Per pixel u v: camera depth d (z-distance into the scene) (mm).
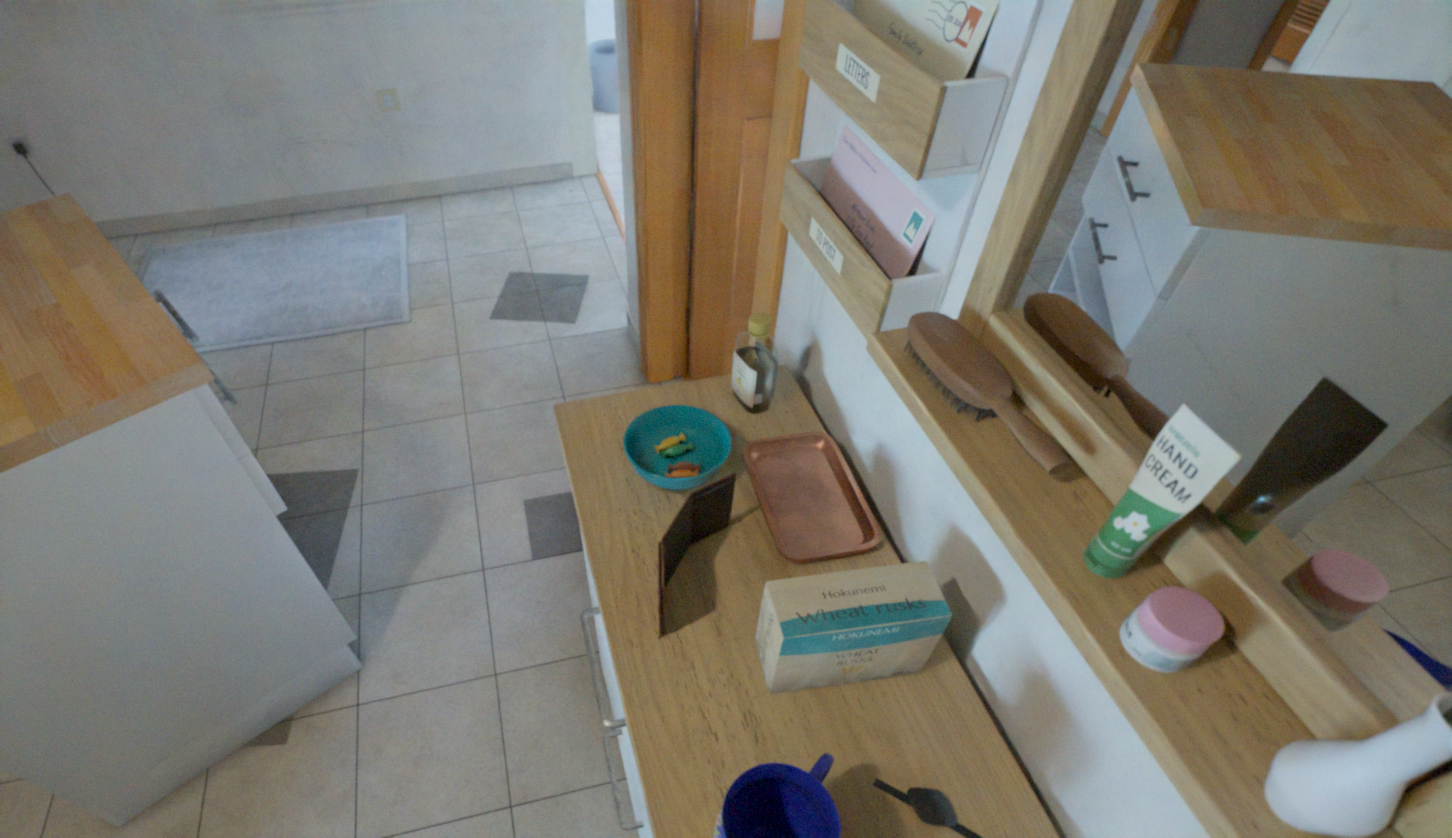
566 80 3160
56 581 1166
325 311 2793
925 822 682
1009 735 765
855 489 939
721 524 908
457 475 2228
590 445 1023
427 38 2924
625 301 2806
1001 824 685
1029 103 564
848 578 725
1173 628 424
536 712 1725
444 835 1549
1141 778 590
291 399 2472
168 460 1173
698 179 1943
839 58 699
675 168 1952
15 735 1277
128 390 1075
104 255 1323
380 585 1970
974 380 578
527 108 3208
